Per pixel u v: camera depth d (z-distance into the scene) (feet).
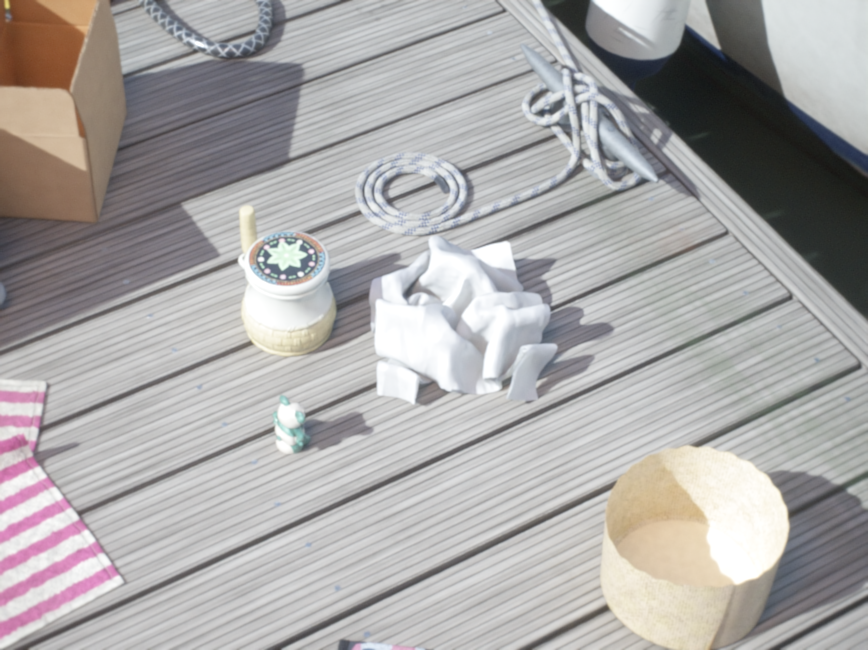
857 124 9.399
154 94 7.893
